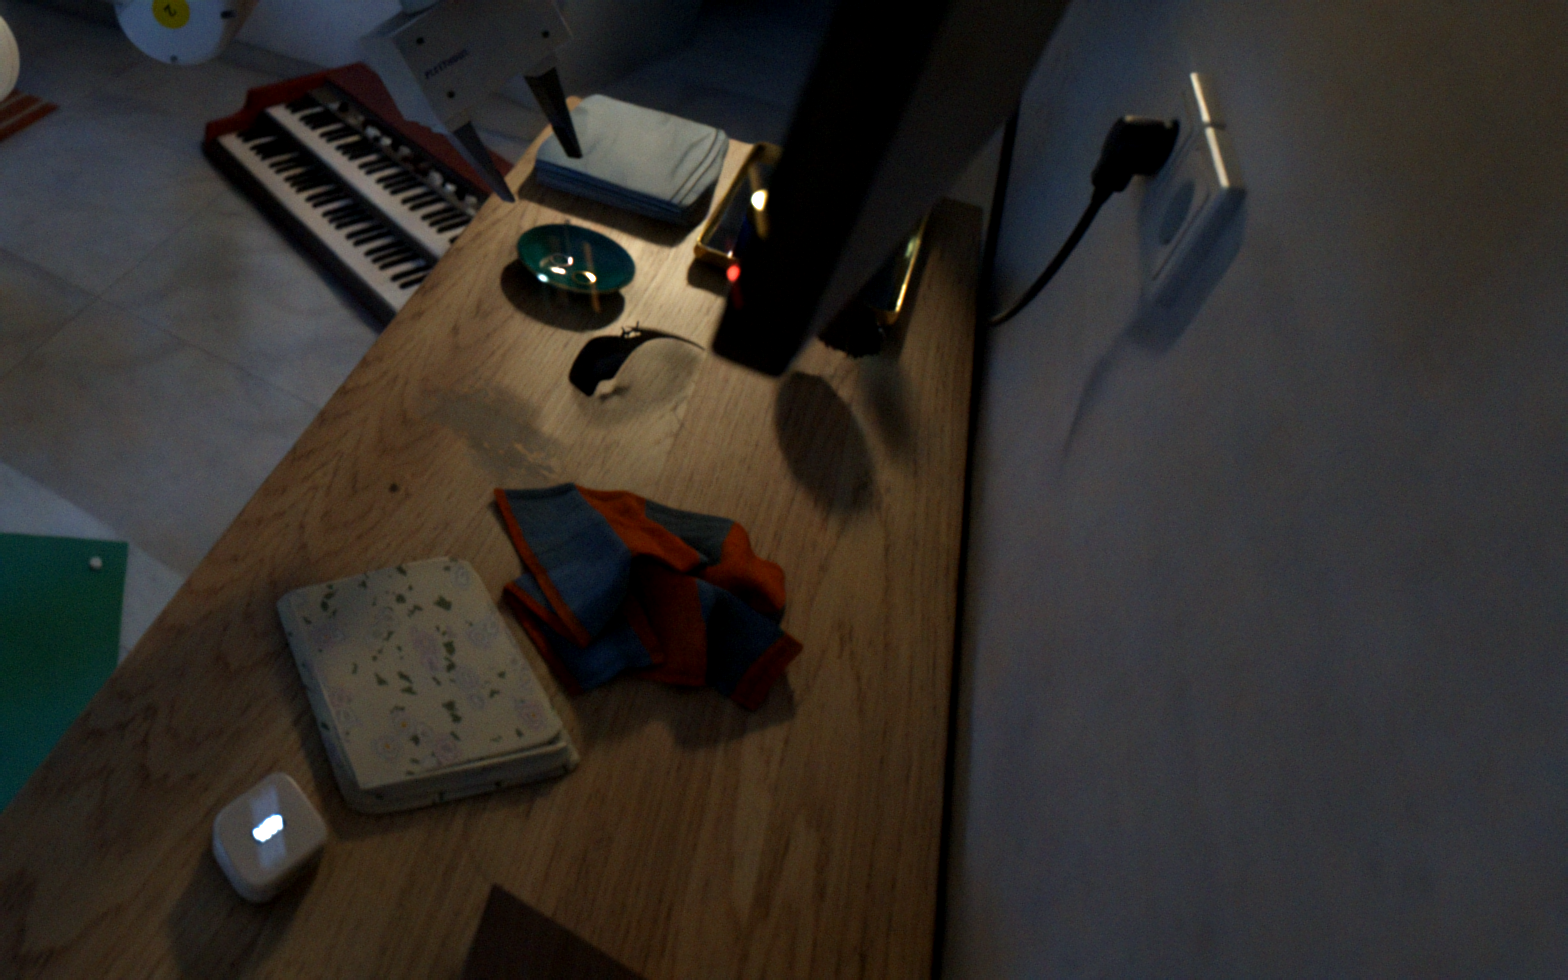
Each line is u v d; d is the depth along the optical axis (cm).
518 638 67.7
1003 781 55.3
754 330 30.5
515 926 46.8
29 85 309.3
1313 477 38.8
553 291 98.5
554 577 70.4
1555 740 25.4
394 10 276.5
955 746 63.9
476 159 84.6
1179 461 49.5
